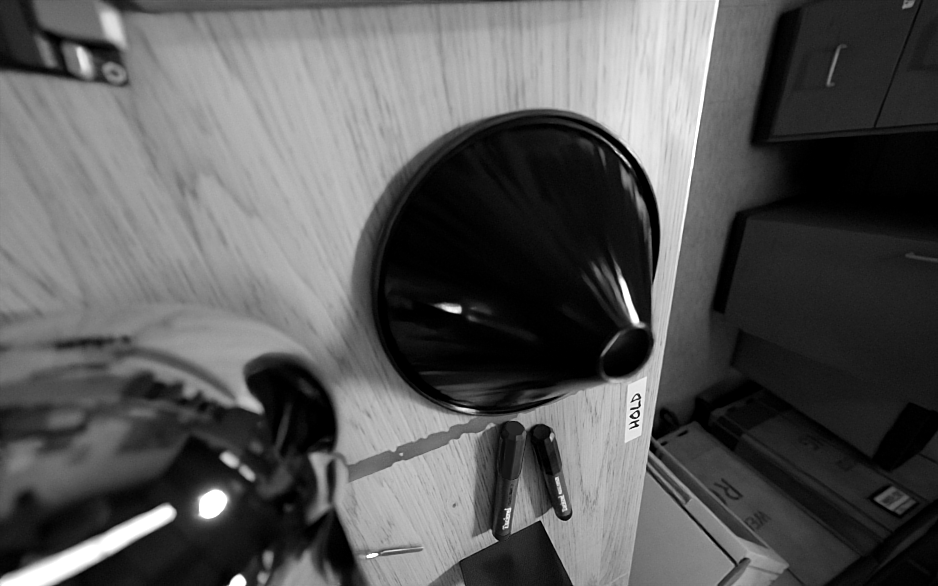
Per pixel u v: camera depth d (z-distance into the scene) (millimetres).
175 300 152
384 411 218
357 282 178
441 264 159
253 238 153
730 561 739
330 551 95
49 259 131
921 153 1292
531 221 149
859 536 1333
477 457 270
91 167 125
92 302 141
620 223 161
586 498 362
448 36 149
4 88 110
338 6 132
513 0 152
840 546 1247
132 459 69
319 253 165
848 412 1500
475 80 160
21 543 56
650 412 338
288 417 99
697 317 1734
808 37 1085
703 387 2049
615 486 375
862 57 986
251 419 89
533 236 147
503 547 326
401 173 164
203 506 73
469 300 156
